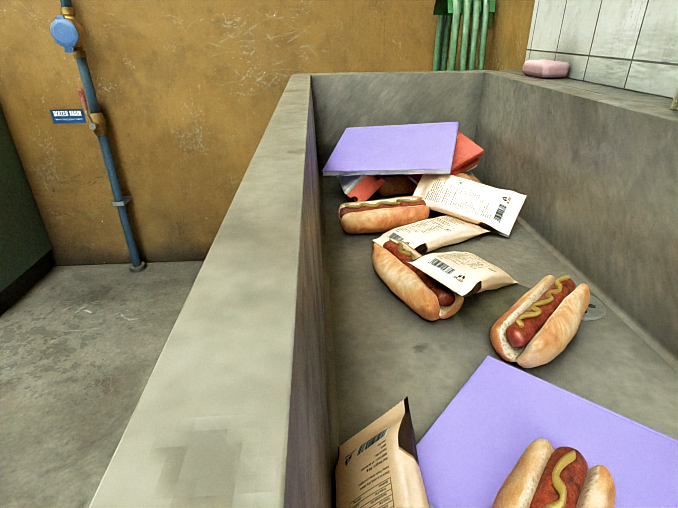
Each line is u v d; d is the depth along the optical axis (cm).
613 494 25.7
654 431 34.7
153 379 11.9
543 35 86.1
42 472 101.7
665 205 44.3
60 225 182.4
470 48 110.9
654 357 43.7
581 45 74.0
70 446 108.0
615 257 51.6
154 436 10.2
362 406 38.5
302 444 13.6
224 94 162.4
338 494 29.3
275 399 11.2
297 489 11.4
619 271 50.9
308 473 14.8
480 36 110.3
